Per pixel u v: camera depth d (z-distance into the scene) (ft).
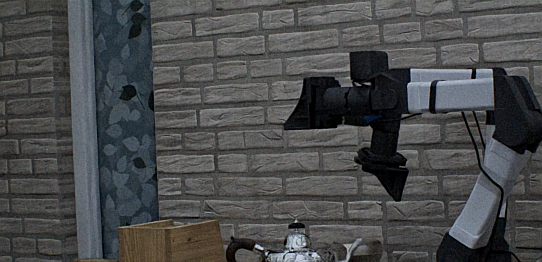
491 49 8.257
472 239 6.179
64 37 10.874
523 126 5.916
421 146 8.614
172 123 9.926
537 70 8.063
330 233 9.078
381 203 8.820
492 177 6.114
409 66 8.643
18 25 10.966
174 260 8.205
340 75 8.988
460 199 8.446
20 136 11.005
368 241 8.254
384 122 7.523
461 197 8.441
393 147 7.580
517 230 8.192
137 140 10.638
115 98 10.774
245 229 9.535
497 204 6.145
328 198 9.085
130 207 10.713
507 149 6.023
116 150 10.787
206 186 9.751
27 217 10.988
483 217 6.160
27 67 10.921
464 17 8.380
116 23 10.740
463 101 6.216
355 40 8.896
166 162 9.976
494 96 6.018
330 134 9.047
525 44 8.113
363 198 8.908
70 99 10.928
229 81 9.586
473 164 8.373
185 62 9.839
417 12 8.589
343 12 8.947
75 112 10.890
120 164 10.765
